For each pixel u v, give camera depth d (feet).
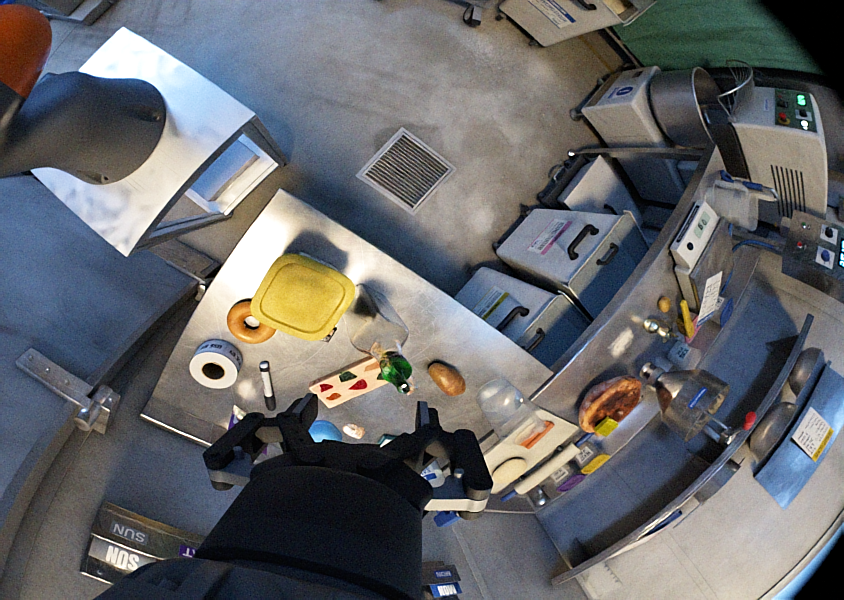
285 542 0.205
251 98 3.357
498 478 2.978
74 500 0.903
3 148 0.446
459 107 3.882
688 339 3.039
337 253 1.716
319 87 3.459
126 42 0.910
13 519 0.455
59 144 0.724
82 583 0.521
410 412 2.360
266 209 1.536
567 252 3.366
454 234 4.826
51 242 1.926
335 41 3.111
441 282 5.166
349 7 2.802
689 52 1.751
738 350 2.383
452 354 2.173
